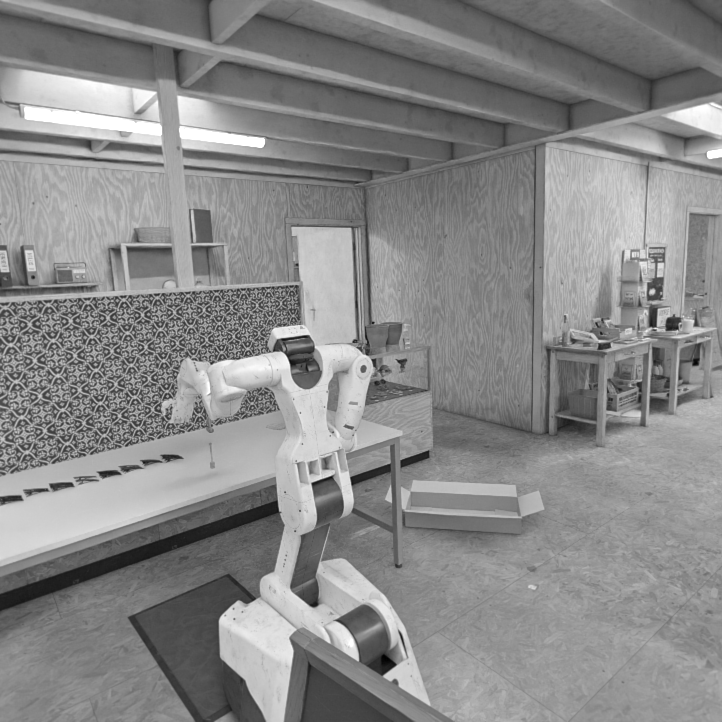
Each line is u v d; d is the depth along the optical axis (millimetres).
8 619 2402
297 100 3210
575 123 3952
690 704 1794
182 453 2385
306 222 5655
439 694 1879
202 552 2915
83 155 4083
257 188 5276
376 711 800
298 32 2522
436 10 2268
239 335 2842
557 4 2412
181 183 2734
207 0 2244
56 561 2582
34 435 2257
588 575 2553
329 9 1970
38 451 2273
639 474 3723
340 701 847
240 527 3186
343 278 6415
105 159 4400
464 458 4174
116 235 4518
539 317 4518
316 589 1864
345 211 5967
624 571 2574
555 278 4550
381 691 781
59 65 2436
